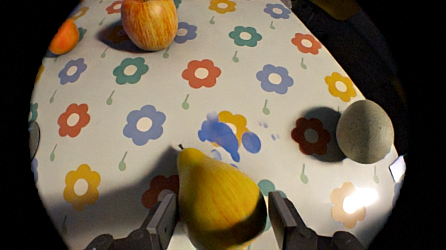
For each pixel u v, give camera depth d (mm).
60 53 220
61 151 179
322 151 188
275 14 274
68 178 168
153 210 107
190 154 151
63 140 184
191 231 104
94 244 71
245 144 188
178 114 200
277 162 182
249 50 240
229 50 238
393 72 1221
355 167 182
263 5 283
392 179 177
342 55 1266
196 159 144
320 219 162
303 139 193
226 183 112
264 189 172
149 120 196
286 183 175
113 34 248
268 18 269
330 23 1417
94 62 227
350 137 154
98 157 178
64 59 230
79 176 170
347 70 1208
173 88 213
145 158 180
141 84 214
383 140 135
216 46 240
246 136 192
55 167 171
